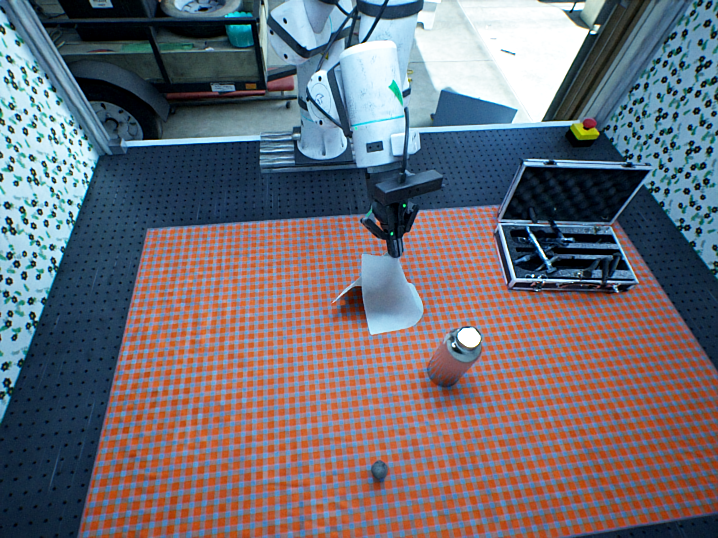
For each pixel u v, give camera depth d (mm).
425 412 798
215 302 925
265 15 2354
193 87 2145
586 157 1282
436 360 769
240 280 962
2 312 781
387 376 838
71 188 1043
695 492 733
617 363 874
